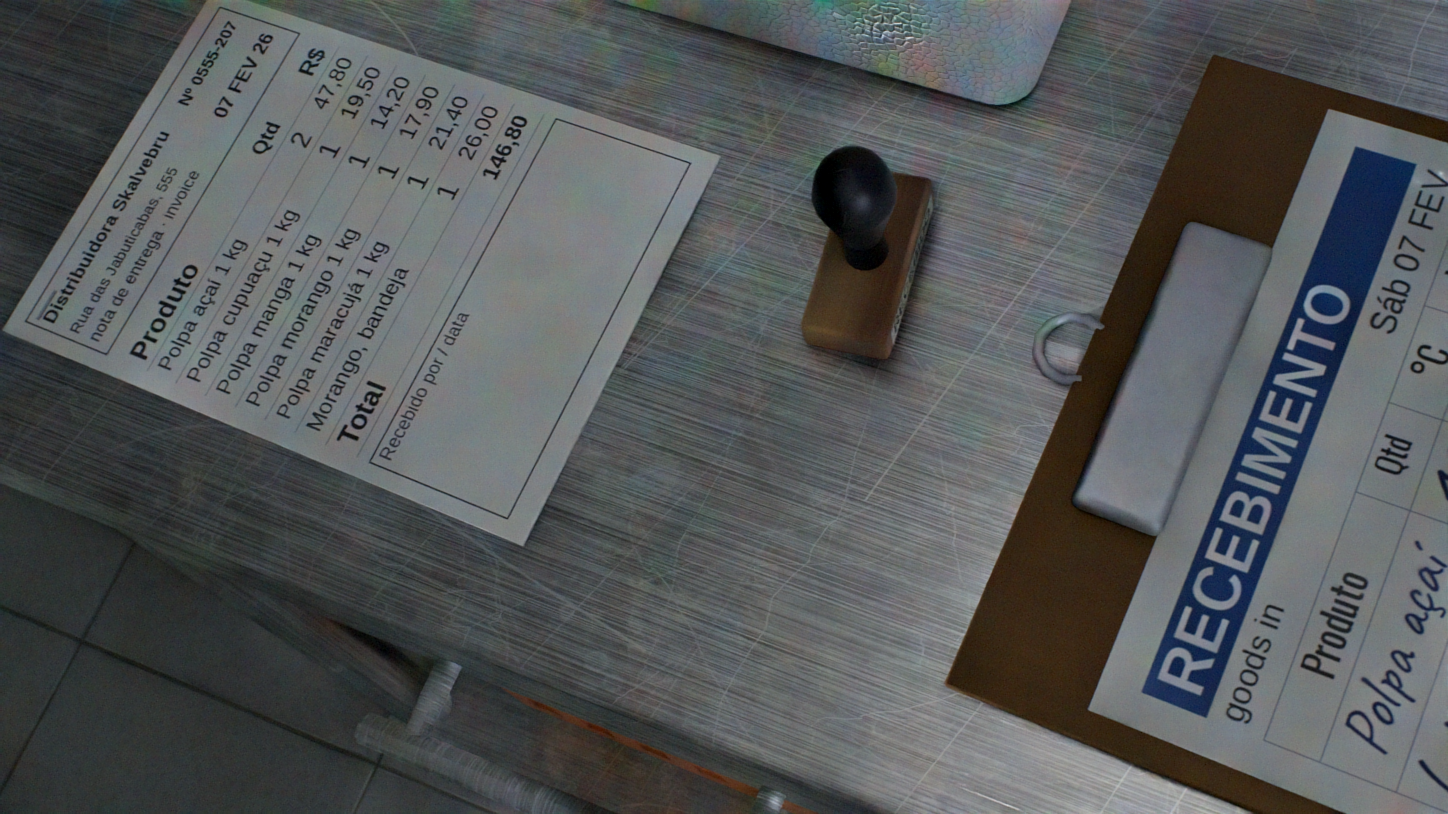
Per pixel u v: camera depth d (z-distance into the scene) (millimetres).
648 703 550
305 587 585
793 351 586
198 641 1569
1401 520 529
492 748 1283
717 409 583
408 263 620
